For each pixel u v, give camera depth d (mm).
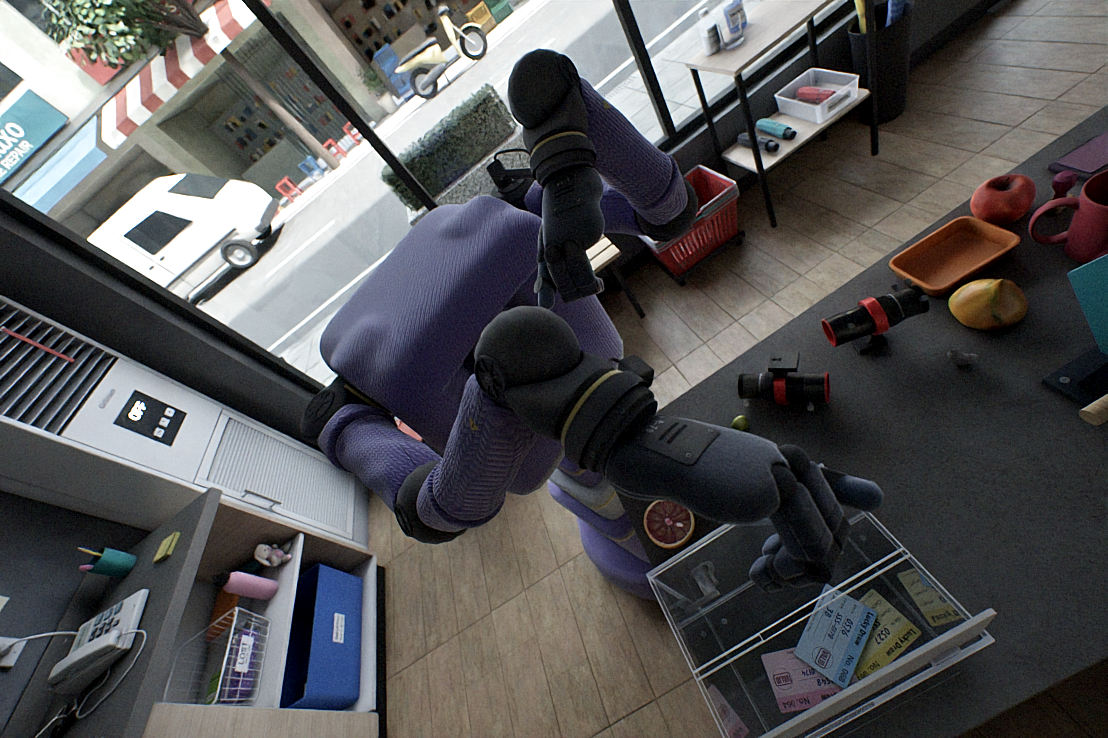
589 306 841
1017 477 505
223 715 1244
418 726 1635
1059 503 476
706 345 1963
